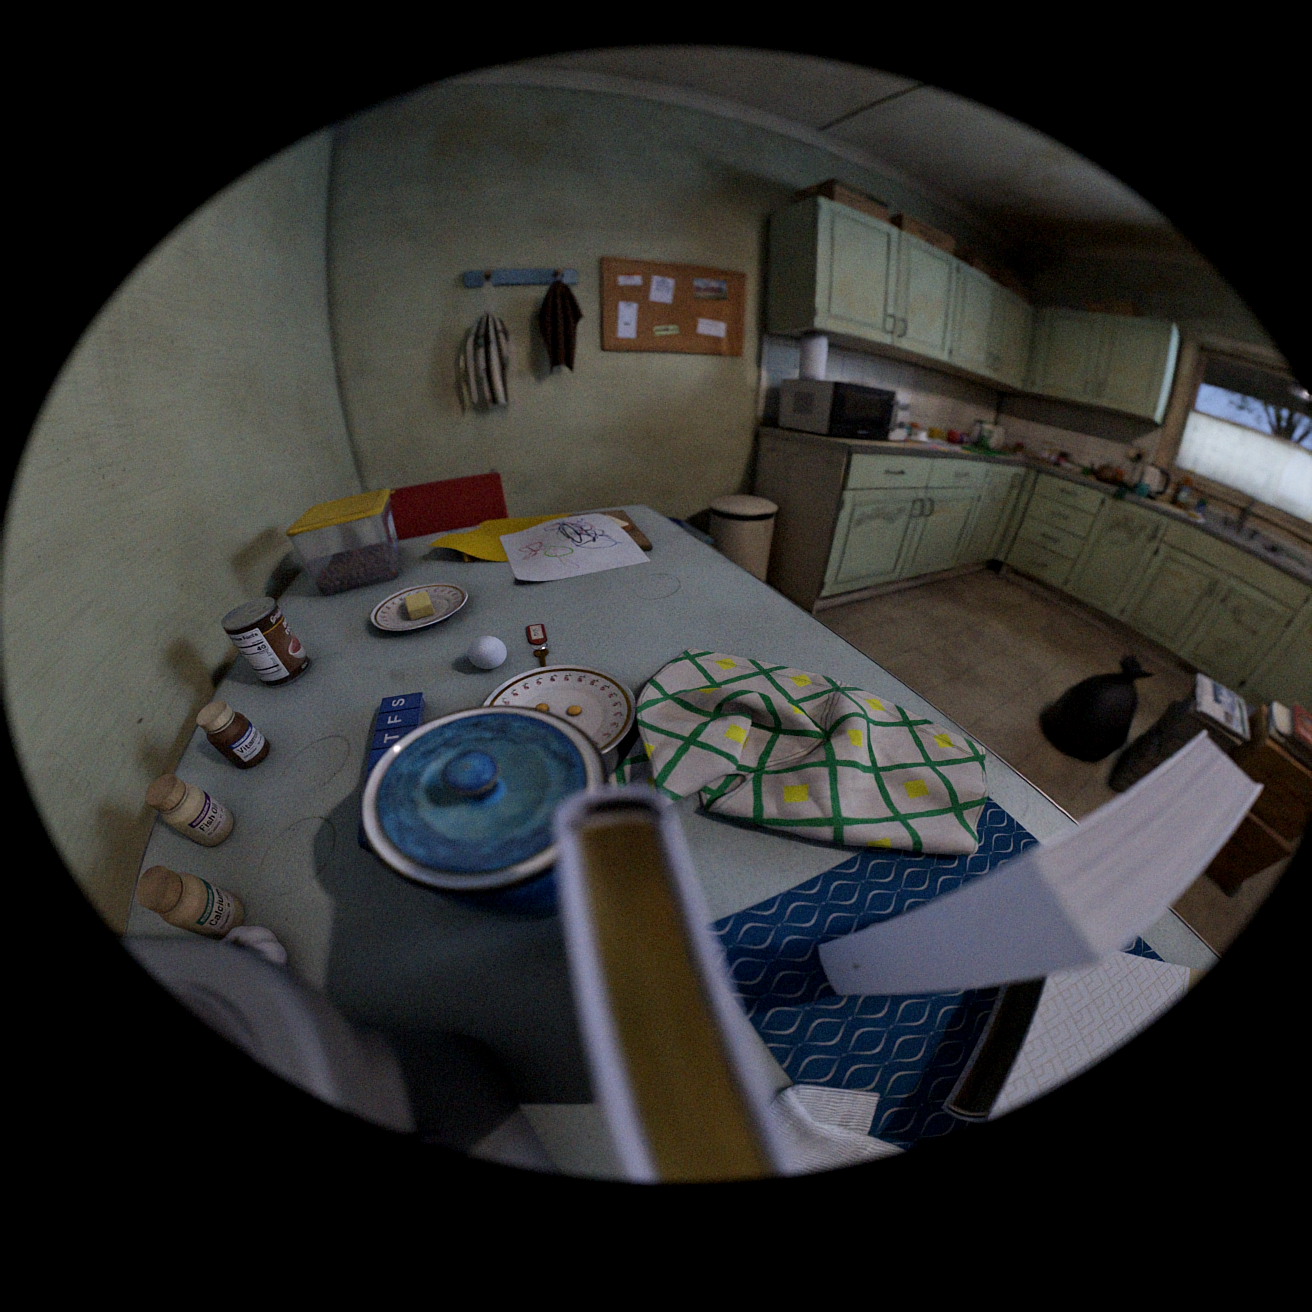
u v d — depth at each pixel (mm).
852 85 449
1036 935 60
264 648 354
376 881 212
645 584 625
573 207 928
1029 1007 104
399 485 1361
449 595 573
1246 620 963
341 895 195
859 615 1889
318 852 221
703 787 311
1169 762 86
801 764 310
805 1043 131
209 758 272
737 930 205
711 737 329
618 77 492
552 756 204
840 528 1596
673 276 1234
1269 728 460
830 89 498
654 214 1034
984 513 2002
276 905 171
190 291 255
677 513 1944
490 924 200
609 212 982
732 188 1017
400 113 402
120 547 249
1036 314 1569
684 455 1774
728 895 229
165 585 331
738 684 423
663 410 1607
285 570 692
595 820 91
